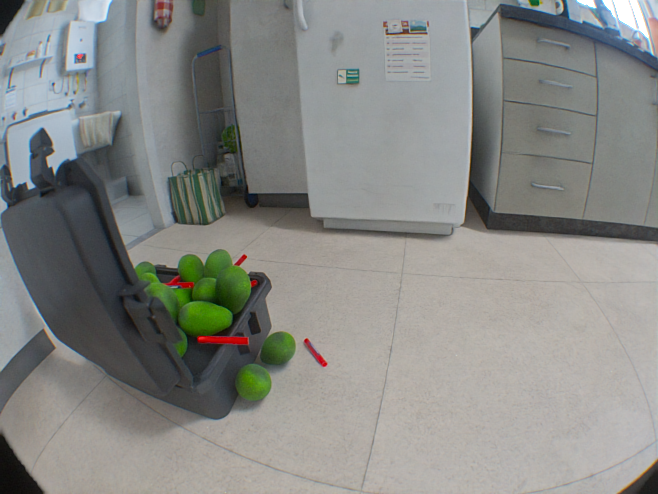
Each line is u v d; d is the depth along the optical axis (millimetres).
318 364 526
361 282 794
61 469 169
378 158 923
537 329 537
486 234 1031
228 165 1498
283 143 1257
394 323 626
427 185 916
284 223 1265
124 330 225
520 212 943
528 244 925
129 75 977
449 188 899
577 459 231
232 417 406
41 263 212
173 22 1079
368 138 902
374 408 424
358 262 901
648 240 817
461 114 787
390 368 505
